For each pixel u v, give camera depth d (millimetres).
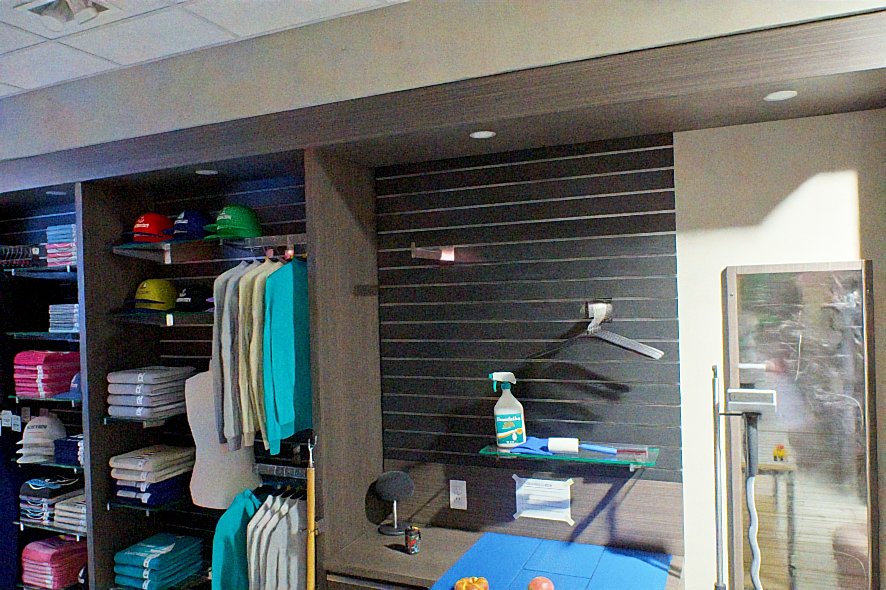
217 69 2526
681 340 2340
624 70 1929
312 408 2420
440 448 2703
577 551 2388
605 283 2423
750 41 1792
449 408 2684
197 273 3163
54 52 2535
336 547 2472
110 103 2765
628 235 2399
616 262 2405
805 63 1739
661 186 2338
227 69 2507
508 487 2587
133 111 2711
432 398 2714
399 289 2768
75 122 2854
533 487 2545
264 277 2419
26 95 2985
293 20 2322
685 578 2345
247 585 2500
